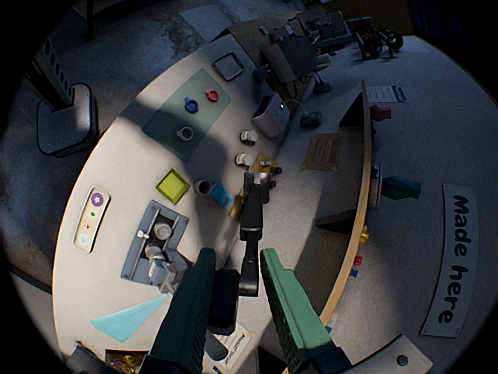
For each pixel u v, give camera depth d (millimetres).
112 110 714
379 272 312
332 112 762
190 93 429
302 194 615
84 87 375
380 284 291
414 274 238
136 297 326
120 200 314
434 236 243
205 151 517
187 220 478
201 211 531
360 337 228
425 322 131
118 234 308
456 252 164
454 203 221
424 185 326
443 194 262
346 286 348
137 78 789
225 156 586
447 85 306
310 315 50
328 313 197
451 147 274
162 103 368
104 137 256
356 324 261
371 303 275
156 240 385
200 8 899
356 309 290
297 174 683
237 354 354
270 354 310
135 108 308
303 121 799
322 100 874
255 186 355
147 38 691
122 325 249
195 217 514
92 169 242
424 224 282
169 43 869
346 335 255
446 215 232
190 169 482
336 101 792
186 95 420
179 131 414
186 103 415
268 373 212
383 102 578
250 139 598
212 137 530
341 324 285
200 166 510
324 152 655
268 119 639
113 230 296
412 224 310
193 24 948
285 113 710
